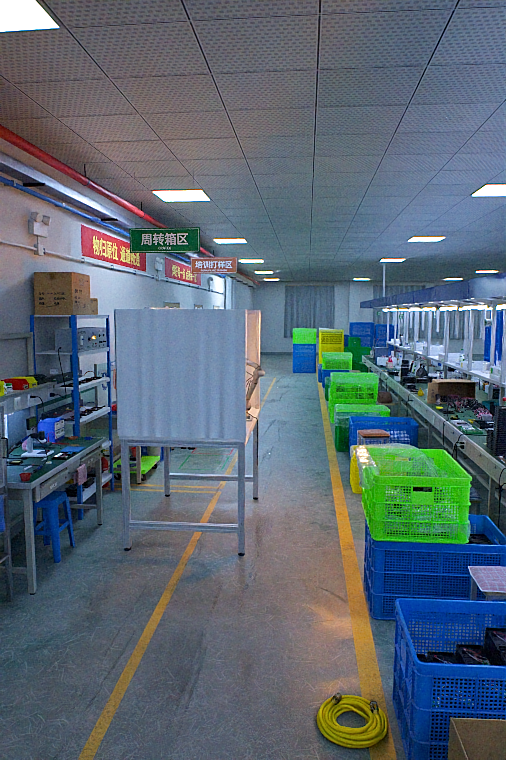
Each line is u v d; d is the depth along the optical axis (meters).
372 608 3.359
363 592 3.674
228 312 4.014
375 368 11.331
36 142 4.517
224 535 4.624
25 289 4.730
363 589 3.716
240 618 3.361
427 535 3.291
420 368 8.997
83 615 3.386
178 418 4.138
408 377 8.284
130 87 3.415
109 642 3.108
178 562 4.119
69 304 4.773
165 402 4.140
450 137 4.374
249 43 2.852
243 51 2.941
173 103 3.681
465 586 3.265
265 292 24.384
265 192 6.423
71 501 5.446
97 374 5.933
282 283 24.267
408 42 2.832
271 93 3.511
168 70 3.174
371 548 3.462
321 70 3.167
